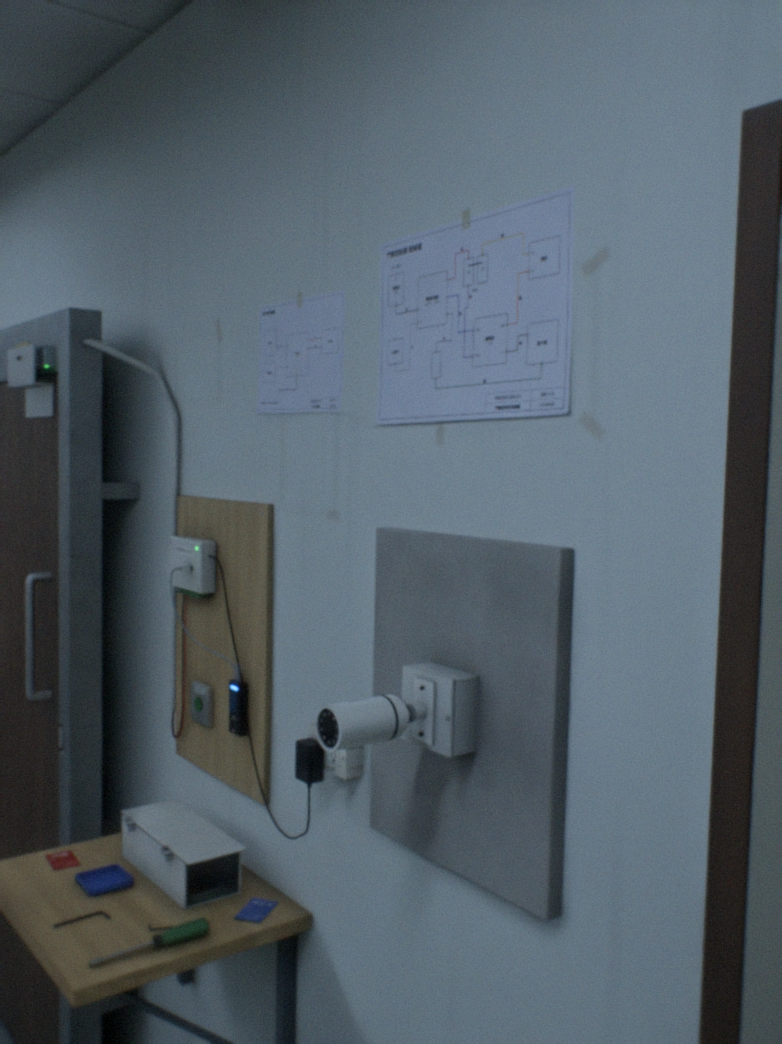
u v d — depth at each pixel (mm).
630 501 1184
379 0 1560
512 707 1315
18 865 1968
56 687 2379
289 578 1825
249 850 1977
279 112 1812
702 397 1100
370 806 1584
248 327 1926
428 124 1470
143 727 2394
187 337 2145
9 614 2681
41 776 2491
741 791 1065
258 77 1870
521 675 1299
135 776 2442
